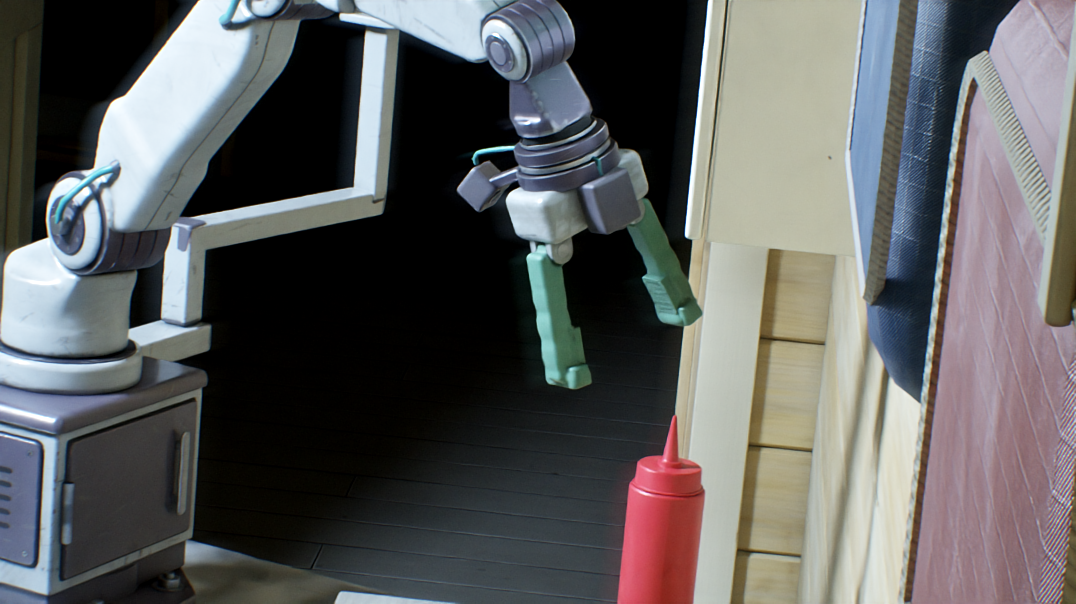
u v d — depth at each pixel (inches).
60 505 92.19
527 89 79.09
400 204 308.53
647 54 419.69
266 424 227.48
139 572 97.05
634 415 239.00
